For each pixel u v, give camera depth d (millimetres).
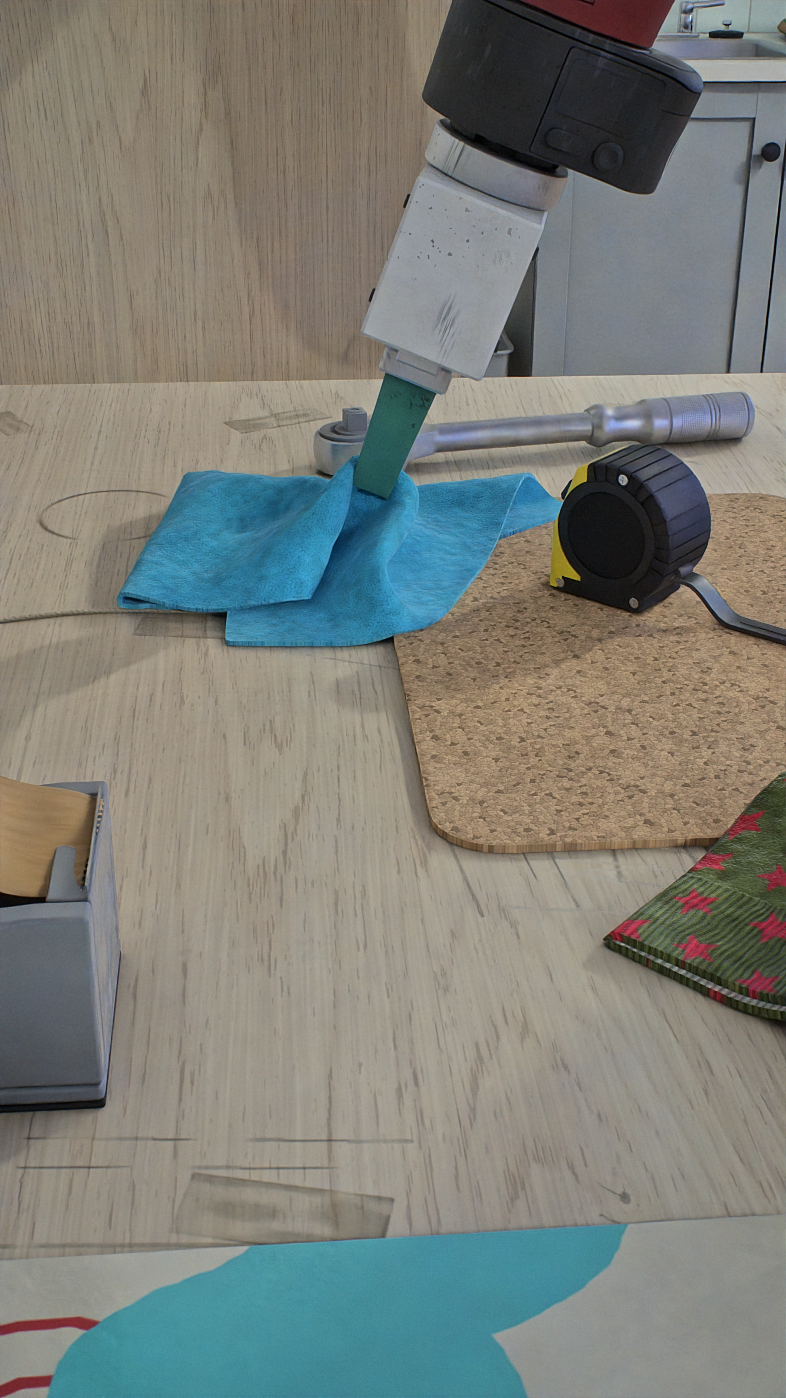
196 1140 442
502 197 688
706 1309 391
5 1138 442
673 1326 386
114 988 490
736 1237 411
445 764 619
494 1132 446
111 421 999
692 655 705
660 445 967
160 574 758
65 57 1308
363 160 1362
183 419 1003
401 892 548
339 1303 391
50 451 948
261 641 716
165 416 1008
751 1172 433
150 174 1353
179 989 500
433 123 1354
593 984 505
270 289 1403
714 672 691
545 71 654
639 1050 477
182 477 910
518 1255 405
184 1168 432
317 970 510
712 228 3102
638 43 663
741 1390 370
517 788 603
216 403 1033
